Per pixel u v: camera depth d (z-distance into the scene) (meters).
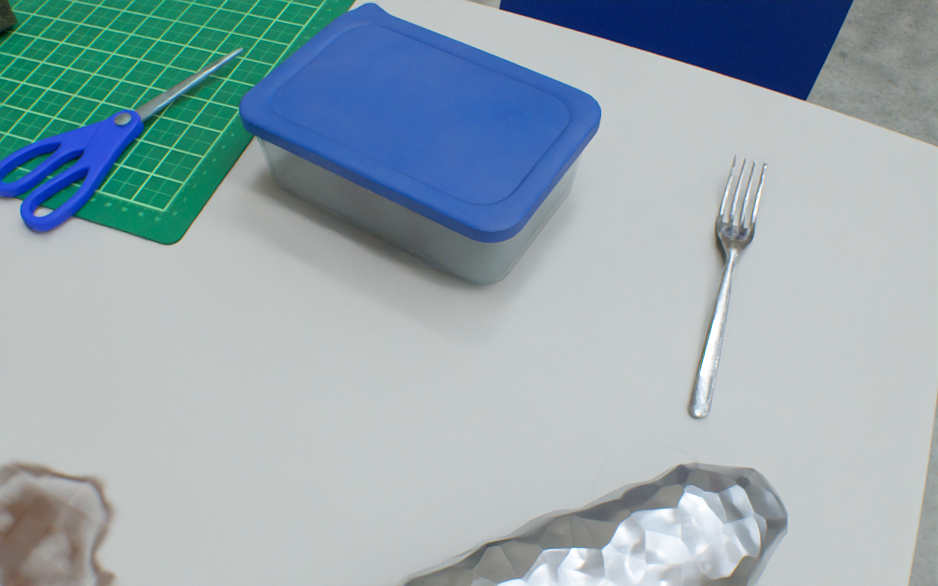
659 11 0.989
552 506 0.441
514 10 1.087
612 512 0.382
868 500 0.443
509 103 0.525
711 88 0.641
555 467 0.454
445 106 0.522
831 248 0.549
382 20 0.570
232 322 0.505
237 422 0.465
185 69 0.638
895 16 1.985
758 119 0.622
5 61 0.646
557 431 0.467
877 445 0.463
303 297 0.517
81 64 0.642
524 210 0.471
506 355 0.495
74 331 0.498
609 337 0.504
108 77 0.633
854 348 0.502
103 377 0.480
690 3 0.961
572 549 0.368
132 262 0.530
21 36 0.666
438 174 0.488
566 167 0.500
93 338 0.495
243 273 0.526
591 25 1.047
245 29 0.668
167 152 0.584
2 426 0.458
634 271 0.534
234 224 0.550
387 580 0.416
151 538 0.424
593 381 0.486
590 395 0.481
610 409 0.475
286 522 0.432
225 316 0.507
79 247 0.536
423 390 0.480
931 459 1.275
